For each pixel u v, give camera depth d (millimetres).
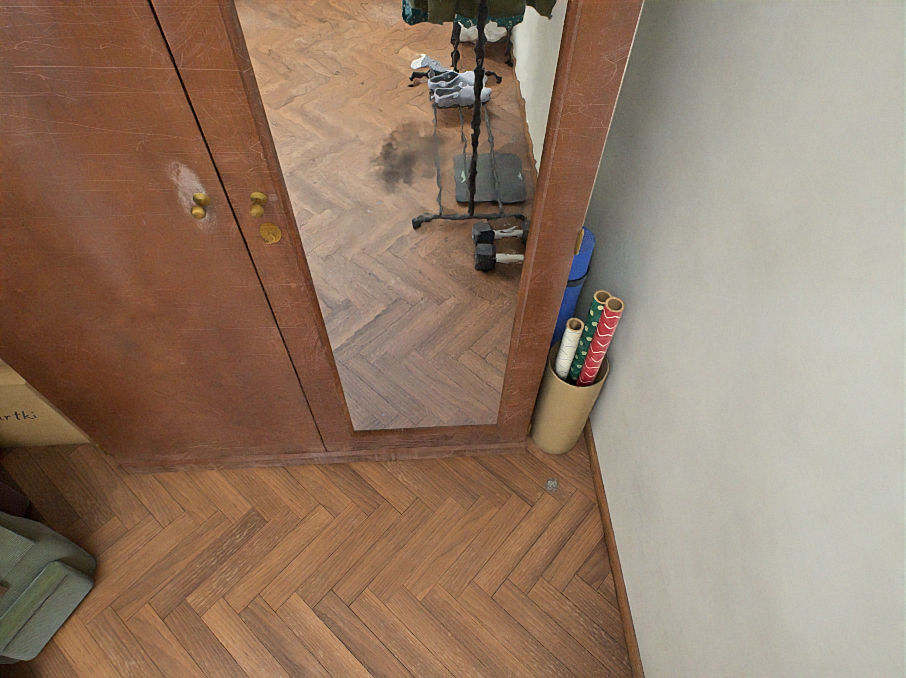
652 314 1335
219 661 1518
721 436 1044
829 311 755
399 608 1596
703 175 1073
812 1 769
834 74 733
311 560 1661
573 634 1570
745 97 929
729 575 1038
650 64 1296
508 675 1514
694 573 1177
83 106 791
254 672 1506
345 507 1747
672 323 1229
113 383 1350
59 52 731
